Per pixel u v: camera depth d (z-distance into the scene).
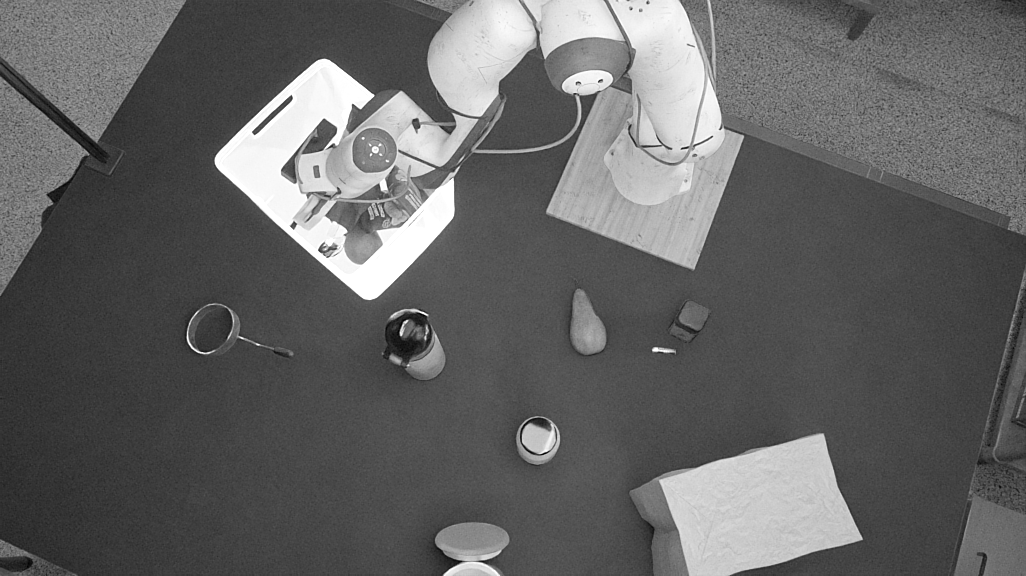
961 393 1.570
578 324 1.538
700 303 1.619
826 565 1.478
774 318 1.611
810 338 1.599
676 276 1.635
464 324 1.604
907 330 1.605
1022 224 2.607
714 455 1.533
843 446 1.540
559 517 1.499
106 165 1.684
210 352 1.543
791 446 1.189
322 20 1.801
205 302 1.613
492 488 1.514
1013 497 2.363
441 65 1.132
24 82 1.404
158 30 2.794
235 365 1.577
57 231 1.655
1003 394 2.335
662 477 1.199
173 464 1.523
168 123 1.726
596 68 1.043
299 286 1.624
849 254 1.650
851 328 1.606
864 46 2.792
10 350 1.584
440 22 1.801
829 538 1.150
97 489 1.509
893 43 2.796
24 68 2.748
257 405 1.555
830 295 1.625
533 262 1.641
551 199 1.671
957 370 1.583
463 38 1.084
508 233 1.659
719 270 1.639
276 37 1.788
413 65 1.770
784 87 2.744
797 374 1.579
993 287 1.632
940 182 2.647
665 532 1.344
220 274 1.630
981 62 2.776
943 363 1.587
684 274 1.636
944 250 1.654
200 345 1.588
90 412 1.550
